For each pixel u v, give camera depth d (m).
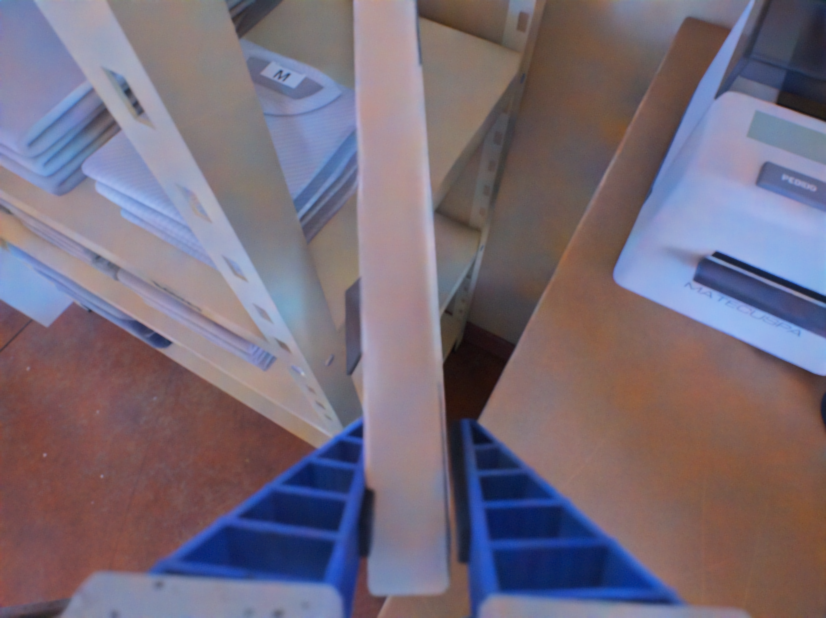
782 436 0.260
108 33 0.124
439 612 0.225
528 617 0.052
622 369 0.277
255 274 0.227
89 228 0.407
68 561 0.992
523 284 0.892
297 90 0.382
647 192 0.334
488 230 0.778
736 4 0.400
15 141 0.363
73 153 0.406
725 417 0.265
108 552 0.999
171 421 1.118
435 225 0.798
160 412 1.127
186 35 0.136
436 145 0.447
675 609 0.054
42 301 1.180
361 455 0.088
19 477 1.065
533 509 0.075
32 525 1.022
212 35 0.143
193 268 0.390
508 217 0.762
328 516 0.077
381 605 0.956
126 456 1.084
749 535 0.239
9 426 1.114
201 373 1.043
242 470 1.070
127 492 1.050
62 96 0.383
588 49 0.491
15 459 1.082
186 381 1.160
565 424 0.263
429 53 0.504
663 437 0.260
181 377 1.165
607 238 0.317
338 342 0.373
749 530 0.240
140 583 0.055
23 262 1.027
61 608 0.456
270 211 0.211
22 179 0.431
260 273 0.227
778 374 0.275
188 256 0.395
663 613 0.053
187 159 0.161
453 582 0.230
